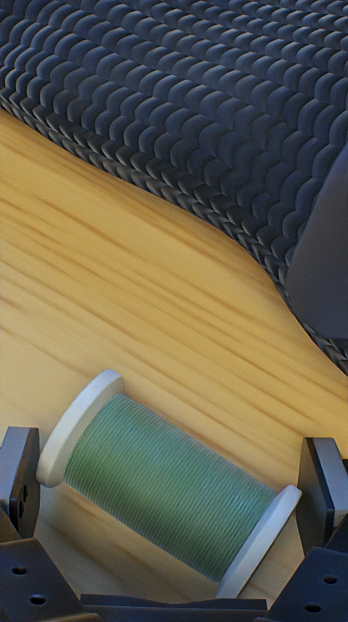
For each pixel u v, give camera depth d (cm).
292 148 20.8
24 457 20.3
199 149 20.6
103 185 25.6
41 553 15.7
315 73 21.1
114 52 21.9
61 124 21.6
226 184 20.8
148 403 24.0
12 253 25.2
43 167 25.8
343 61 20.9
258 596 22.6
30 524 20.8
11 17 22.8
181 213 25.4
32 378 24.2
